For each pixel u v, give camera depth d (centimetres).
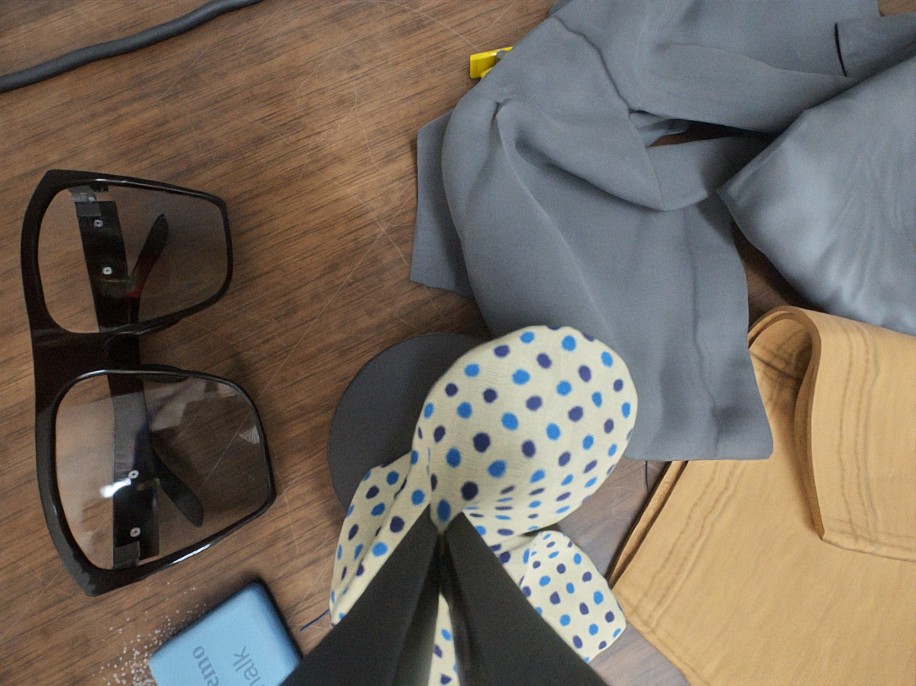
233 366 16.1
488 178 13.0
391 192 17.7
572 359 9.0
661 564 14.0
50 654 14.1
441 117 16.9
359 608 5.7
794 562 13.7
